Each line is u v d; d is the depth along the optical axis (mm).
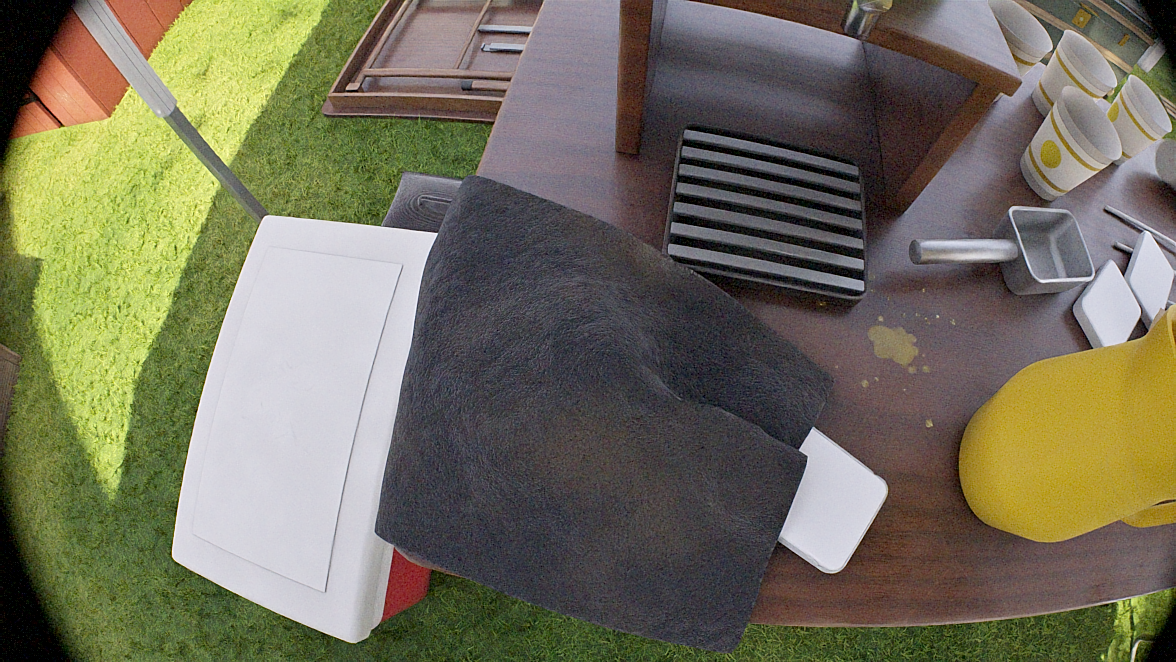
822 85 424
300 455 687
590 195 382
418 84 1335
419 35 1404
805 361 338
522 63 425
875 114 416
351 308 757
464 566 299
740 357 340
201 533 641
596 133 400
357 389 719
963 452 313
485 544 304
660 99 412
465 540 304
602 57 428
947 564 300
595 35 437
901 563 302
